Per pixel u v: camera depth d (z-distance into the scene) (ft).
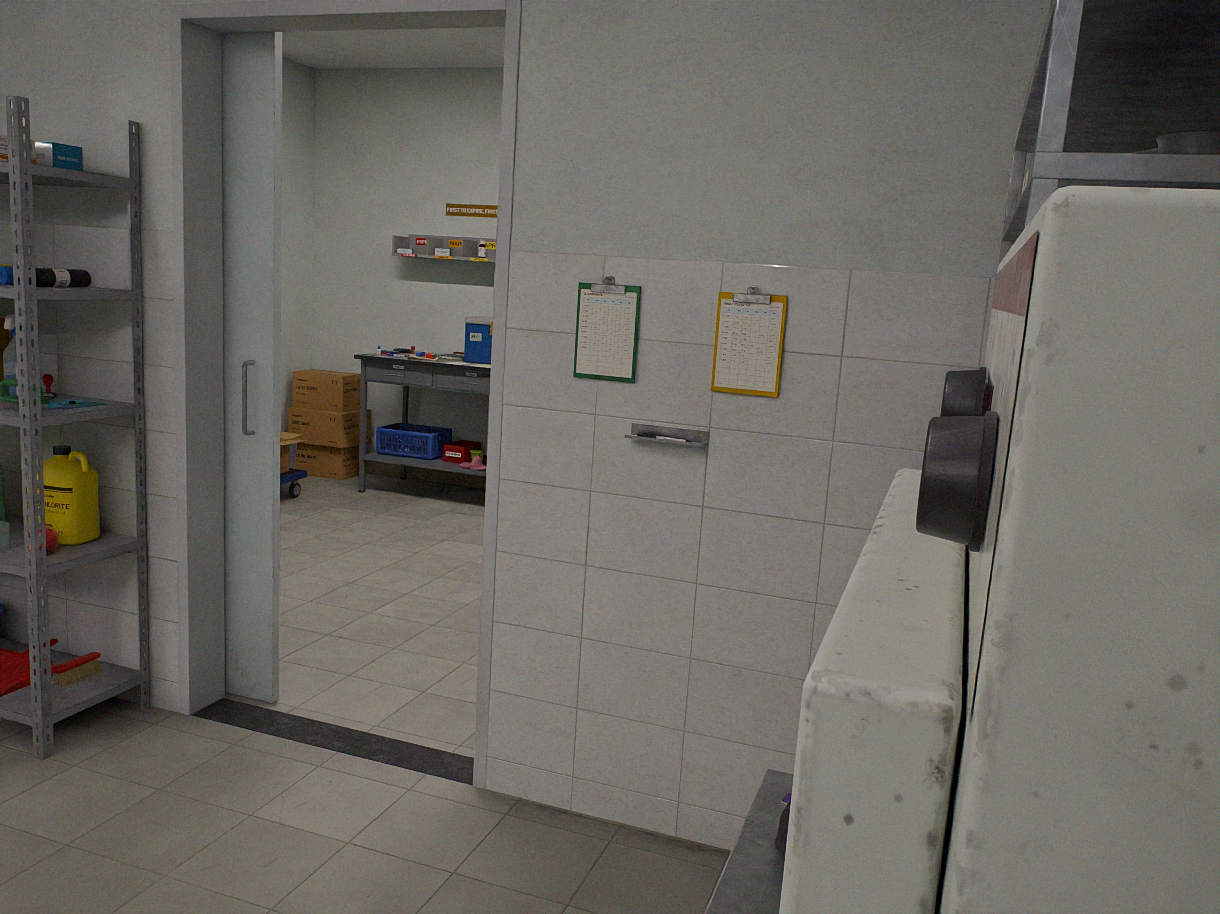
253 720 10.435
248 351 10.197
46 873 7.683
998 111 7.069
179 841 8.212
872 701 0.948
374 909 7.508
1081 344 0.741
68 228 10.029
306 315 22.871
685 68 7.759
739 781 8.472
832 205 7.542
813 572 7.991
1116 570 0.756
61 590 10.803
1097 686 0.772
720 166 7.780
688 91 7.777
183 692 10.421
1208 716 0.749
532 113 8.231
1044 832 0.802
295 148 21.806
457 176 21.351
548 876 8.060
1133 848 0.781
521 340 8.545
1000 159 7.110
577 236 8.258
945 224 7.295
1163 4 3.350
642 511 8.405
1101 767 0.780
